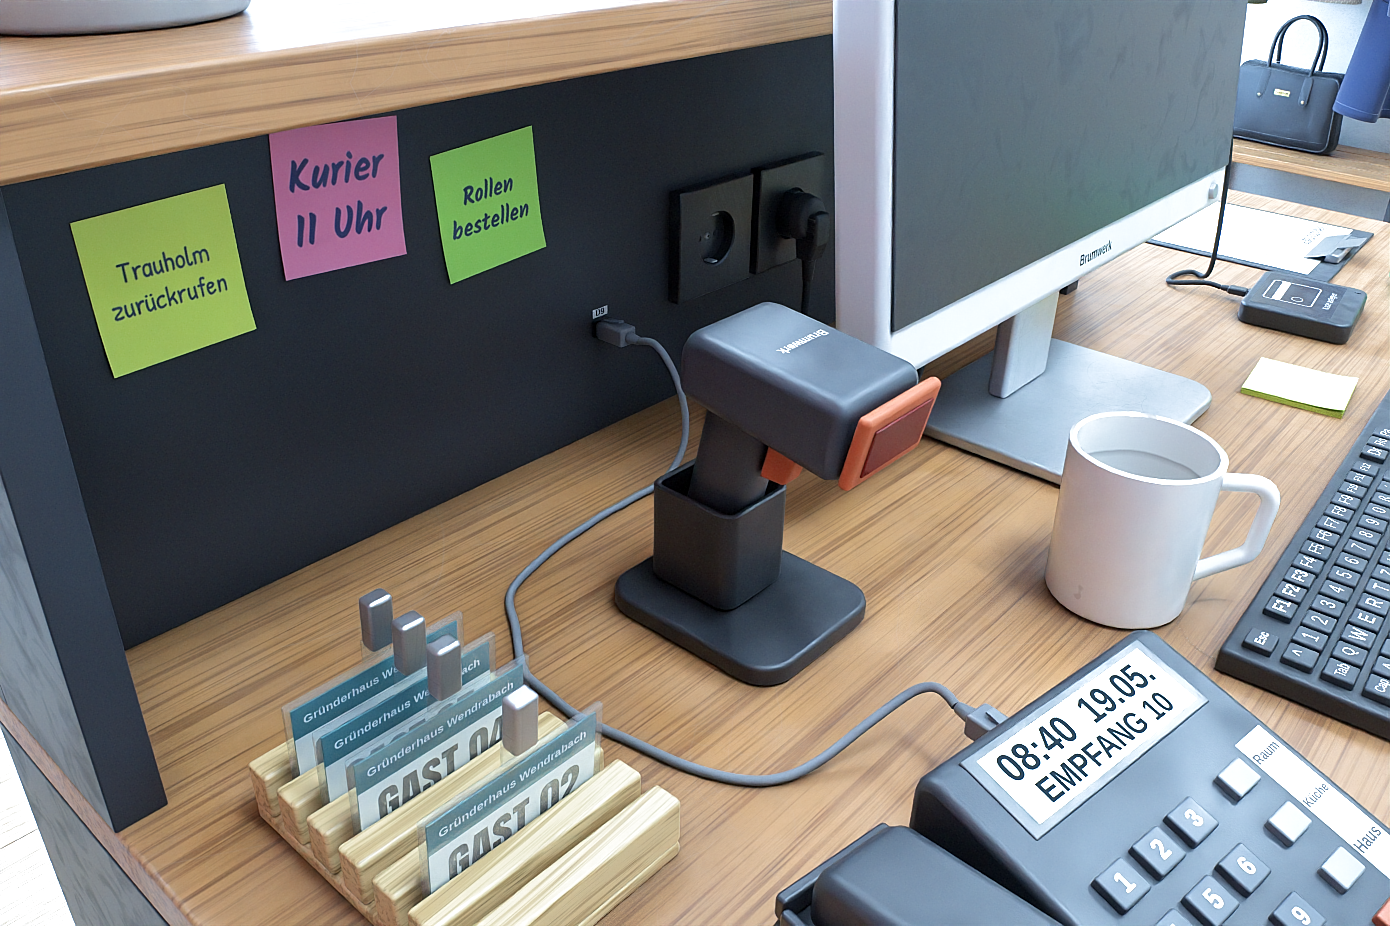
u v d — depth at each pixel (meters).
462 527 0.709
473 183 0.664
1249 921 0.402
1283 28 2.951
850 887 0.394
